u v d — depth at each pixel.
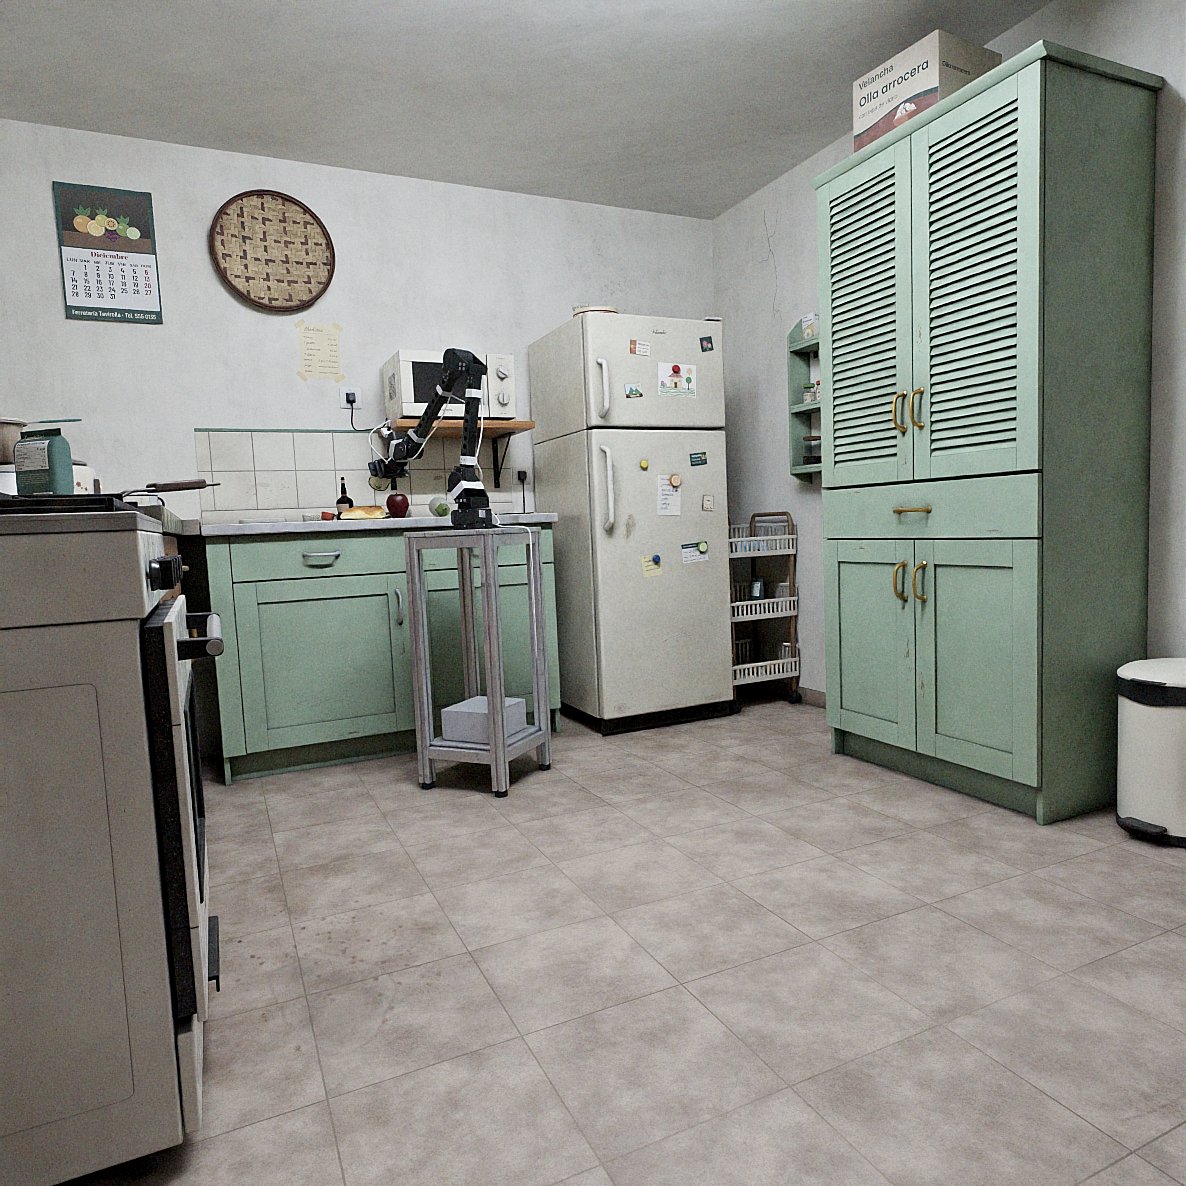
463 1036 1.343
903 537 2.446
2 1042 0.989
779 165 3.399
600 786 2.590
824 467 2.734
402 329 3.386
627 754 2.935
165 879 1.091
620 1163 1.064
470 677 2.864
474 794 2.565
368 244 3.308
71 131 2.862
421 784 2.690
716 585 3.323
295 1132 1.145
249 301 3.094
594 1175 1.046
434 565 3.013
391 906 1.821
